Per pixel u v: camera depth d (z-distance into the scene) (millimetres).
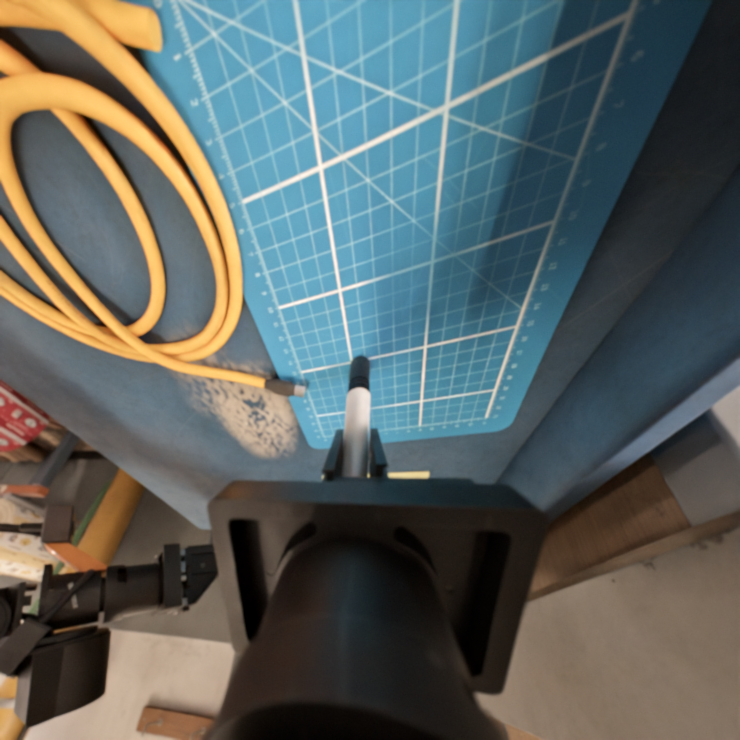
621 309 182
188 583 354
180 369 237
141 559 1712
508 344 201
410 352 213
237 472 397
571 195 143
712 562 104
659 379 159
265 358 235
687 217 150
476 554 104
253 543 120
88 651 305
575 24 112
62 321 225
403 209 151
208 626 1447
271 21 117
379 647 56
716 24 112
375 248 165
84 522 1440
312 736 51
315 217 157
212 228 163
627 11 110
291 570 92
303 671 53
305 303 193
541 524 82
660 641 121
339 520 93
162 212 167
